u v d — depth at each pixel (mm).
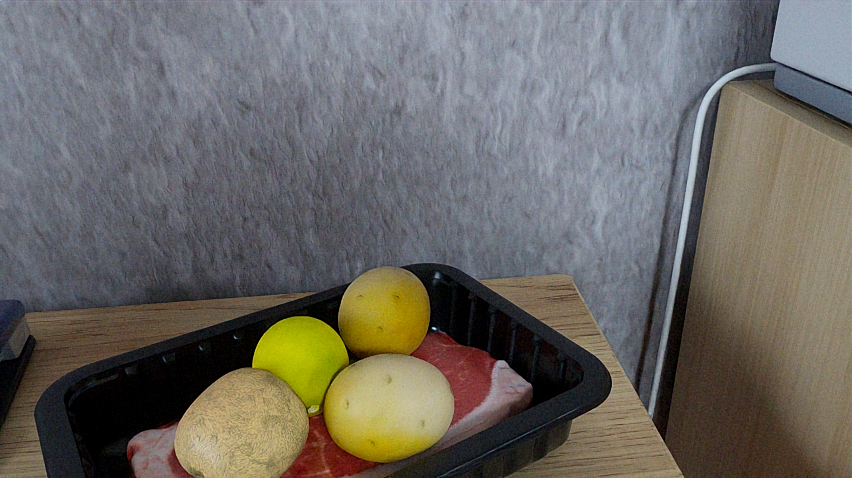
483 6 430
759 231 414
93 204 464
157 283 494
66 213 465
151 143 449
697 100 471
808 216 366
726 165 447
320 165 466
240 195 470
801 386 383
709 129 481
